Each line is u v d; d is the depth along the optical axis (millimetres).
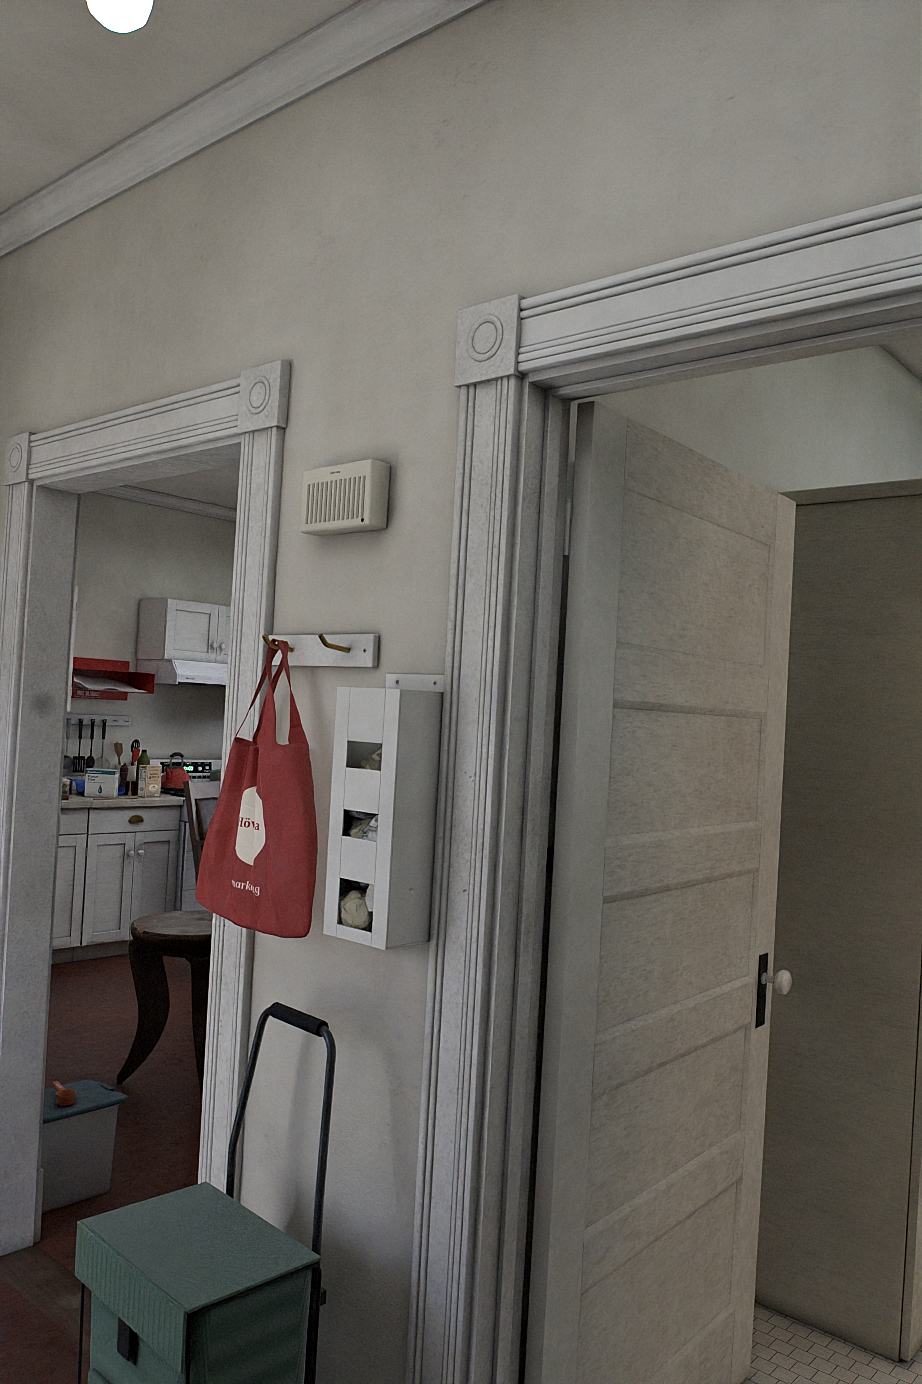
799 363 3039
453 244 1833
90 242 2672
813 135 1406
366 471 1874
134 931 3937
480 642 1724
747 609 2295
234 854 2018
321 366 2048
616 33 1628
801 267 1393
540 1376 1741
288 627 2071
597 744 1814
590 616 1784
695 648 2107
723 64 1502
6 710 2791
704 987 2185
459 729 1744
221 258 2289
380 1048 1845
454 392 1813
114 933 6000
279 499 2108
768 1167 2754
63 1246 2844
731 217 1481
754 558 2316
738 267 1453
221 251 2290
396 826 1697
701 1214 2210
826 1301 2633
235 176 2272
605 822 1842
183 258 2387
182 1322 1508
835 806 2692
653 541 1962
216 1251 1681
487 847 1688
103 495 6523
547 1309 1746
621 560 1874
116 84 2245
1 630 2834
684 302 1507
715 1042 2235
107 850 5963
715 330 1476
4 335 2964
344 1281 1874
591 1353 1877
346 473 1909
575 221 1662
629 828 1923
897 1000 2564
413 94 1920
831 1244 2634
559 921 1766
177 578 6944
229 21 2015
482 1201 1678
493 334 1722
